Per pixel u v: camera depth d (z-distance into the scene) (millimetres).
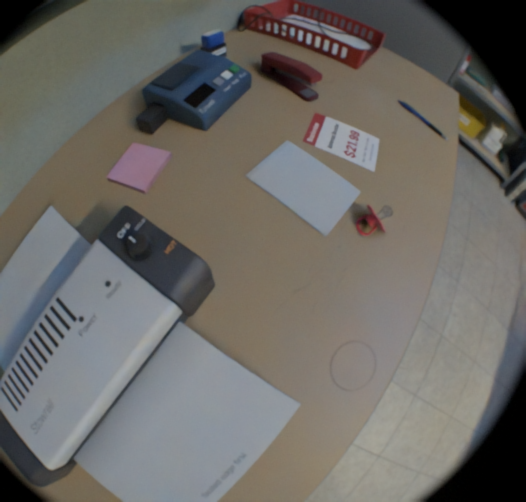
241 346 307
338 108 458
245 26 592
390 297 324
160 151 403
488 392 832
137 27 394
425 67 665
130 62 450
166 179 394
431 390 890
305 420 272
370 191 385
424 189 390
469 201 1260
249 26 585
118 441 232
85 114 447
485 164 1401
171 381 261
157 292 252
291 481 240
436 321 1009
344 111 456
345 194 377
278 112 448
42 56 281
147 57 476
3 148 325
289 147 410
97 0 278
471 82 1012
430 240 354
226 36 582
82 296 250
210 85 411
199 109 395
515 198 1213
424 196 385
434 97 511
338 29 624
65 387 214
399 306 319
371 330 309
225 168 400
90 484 228
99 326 239
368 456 805
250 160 405
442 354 948
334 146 417
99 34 341
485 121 1303
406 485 712
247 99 463
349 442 256
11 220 377
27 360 222
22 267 312
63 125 417
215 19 536
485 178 1344
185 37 514
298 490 234
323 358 299
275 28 593
